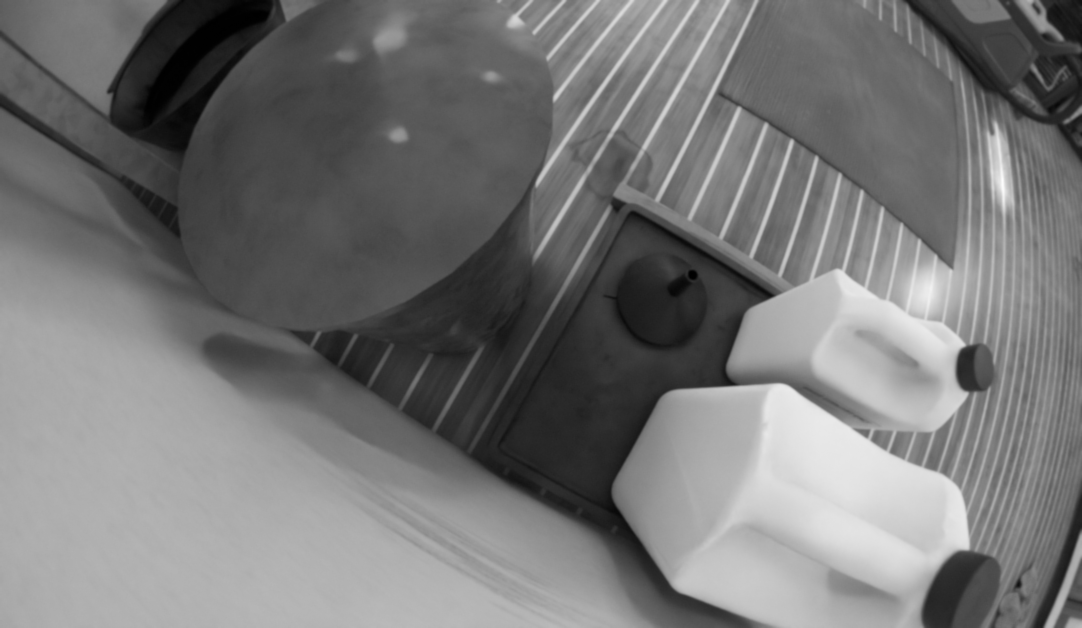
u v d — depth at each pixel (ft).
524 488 1.739
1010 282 1.930
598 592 0.969
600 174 2.018
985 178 2.078
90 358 0.472
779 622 0.798
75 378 0.399
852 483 0.819
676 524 0.892
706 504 0.816
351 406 1.411
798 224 1.978
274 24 1.178
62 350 0.411
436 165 0.690
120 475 0.345
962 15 1.986
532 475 1.632
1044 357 1.825
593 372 1.744
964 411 1.787
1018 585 1.498
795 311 1.271
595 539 1.495
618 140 2.051
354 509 0.734
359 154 0.679
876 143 2.073
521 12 2.221
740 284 1.802
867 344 1.026
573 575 1.016
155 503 0.361
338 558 0.548
